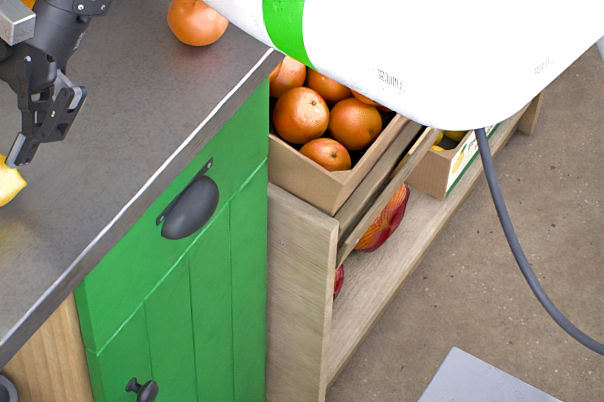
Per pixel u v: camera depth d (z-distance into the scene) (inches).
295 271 72.94
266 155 63.78
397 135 73.83
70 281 49.89
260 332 74.95
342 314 86.08
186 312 63.77
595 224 96.74
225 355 71.49
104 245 51.03
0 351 47.54
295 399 83.07
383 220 86.46
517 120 97.66
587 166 100.12
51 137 47.67
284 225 70.45
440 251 94.85
